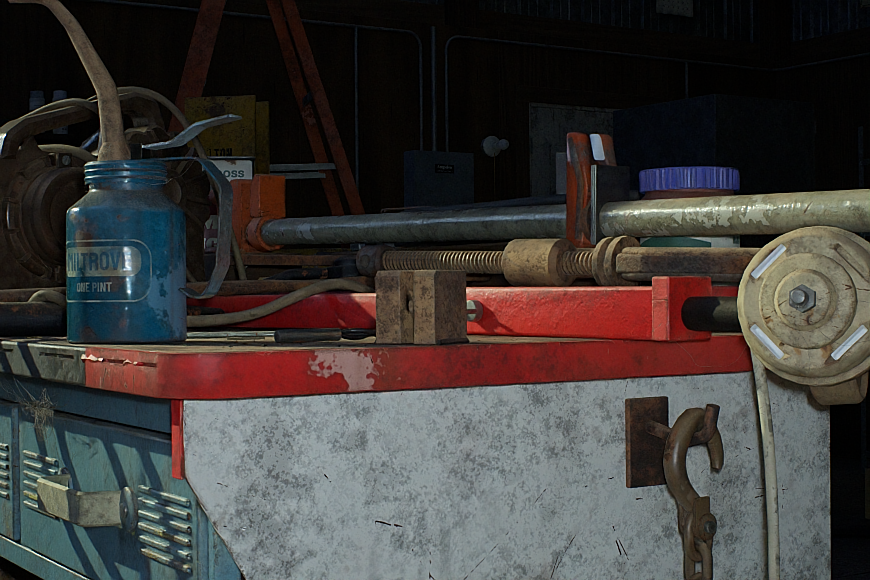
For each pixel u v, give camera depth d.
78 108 1.493
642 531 1.105
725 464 1.152
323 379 0.911
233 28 7.019
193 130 1.050
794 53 9.076
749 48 9.097
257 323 1.399
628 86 8.361
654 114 6.306
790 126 6.225
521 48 7.950
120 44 6.708
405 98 7.545
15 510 1.319
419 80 7.581
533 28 8.184
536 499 1.051
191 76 4.905
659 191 1.319
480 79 7.801
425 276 0.968
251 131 4.671
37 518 1.254
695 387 1.135
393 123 7.505
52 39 6.533
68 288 1.053
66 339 1.159
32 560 1.282
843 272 0.905
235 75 7.023
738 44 9.046
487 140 7.762
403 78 7.539
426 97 7.615
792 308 0.909
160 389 0.879
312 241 1.746
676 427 1.045
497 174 7.857
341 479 0.964
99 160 1.069
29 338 1.196
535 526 1.050
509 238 1.444
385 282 0.984
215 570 0.946
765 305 0.924
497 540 1.032
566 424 1.066
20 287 1.439
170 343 1.041
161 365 0.879
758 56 9.139
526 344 0.996
